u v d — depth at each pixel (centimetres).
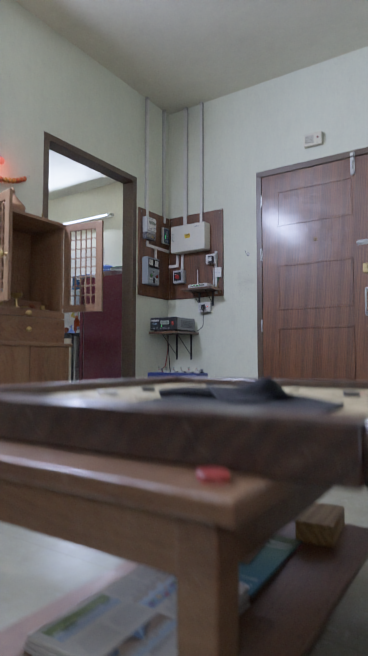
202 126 434.2
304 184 379.6
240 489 39.8
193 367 429.2
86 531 51.5
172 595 73.7
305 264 375.9
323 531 99.5
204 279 425.3
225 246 417.1
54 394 91.3
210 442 46.5
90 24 334.4
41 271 306.3
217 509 37.3
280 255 388.0
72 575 114.8
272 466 43.0
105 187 645.9
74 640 62.0
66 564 120.9
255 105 407.6
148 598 72.8
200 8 319.0
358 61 360.8
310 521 101.8
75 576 114.3
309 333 371.3
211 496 38.0
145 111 427.2
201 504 38.1
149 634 63.3
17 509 58.0
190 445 47.7
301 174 381.4
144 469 46.9
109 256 635.5
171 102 436.6
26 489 57.2
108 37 348.0
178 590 43.1
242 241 408.0
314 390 103.0
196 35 345.8
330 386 109.6
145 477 43.8
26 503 57.1
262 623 70.2
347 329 355.4
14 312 264.0
